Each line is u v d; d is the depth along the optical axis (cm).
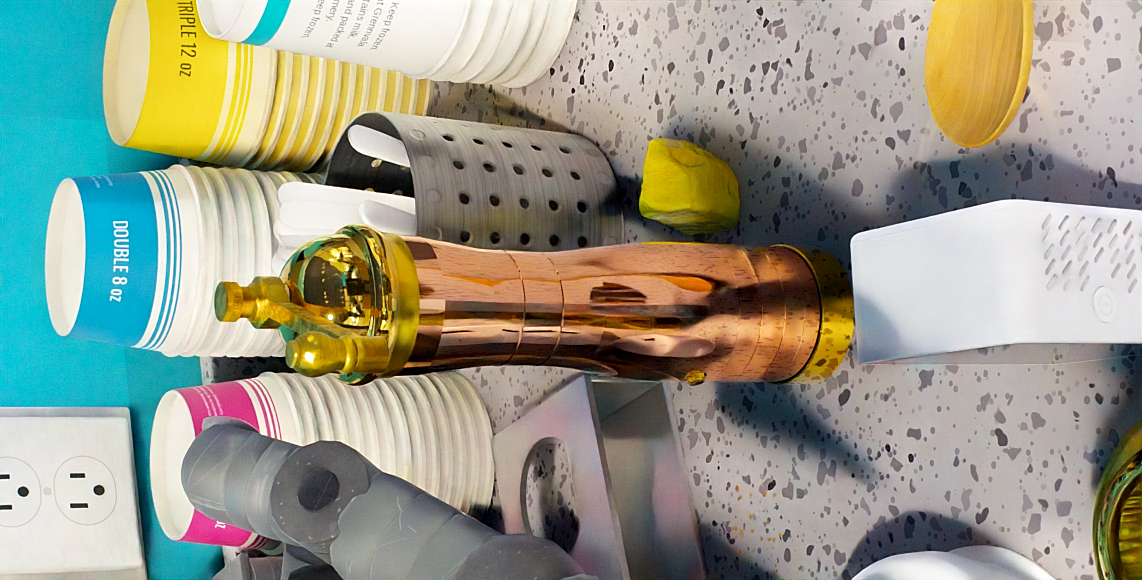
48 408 82.1
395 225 64.0
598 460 64.0
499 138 68.8
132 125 83.4
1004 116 49.9
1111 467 43.6
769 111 61.6
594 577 23.2
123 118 84.9
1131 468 41.4
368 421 76.8
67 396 83.2
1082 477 48.1
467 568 23.2
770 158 61.6
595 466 64.1
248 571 66.7
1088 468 47.9
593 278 52.8
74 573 79.4
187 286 75.2
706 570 64.2
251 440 25.7
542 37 74.0
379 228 63.3
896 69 55.6
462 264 50.4
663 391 66.8
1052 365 49.3
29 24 90.3
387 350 42.3
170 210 75.3
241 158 84.1
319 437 75.3
